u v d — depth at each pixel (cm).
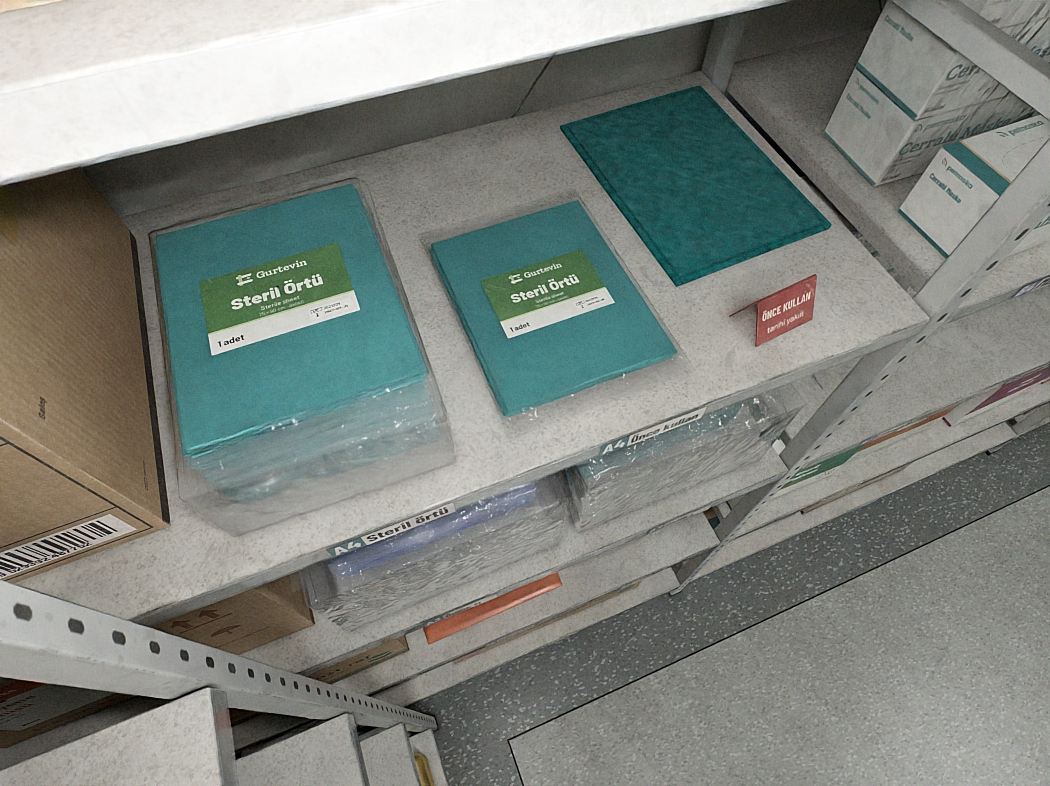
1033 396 142.9
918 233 65.2
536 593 112.9
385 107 69.9
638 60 77.9
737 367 56.3
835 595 169.7
